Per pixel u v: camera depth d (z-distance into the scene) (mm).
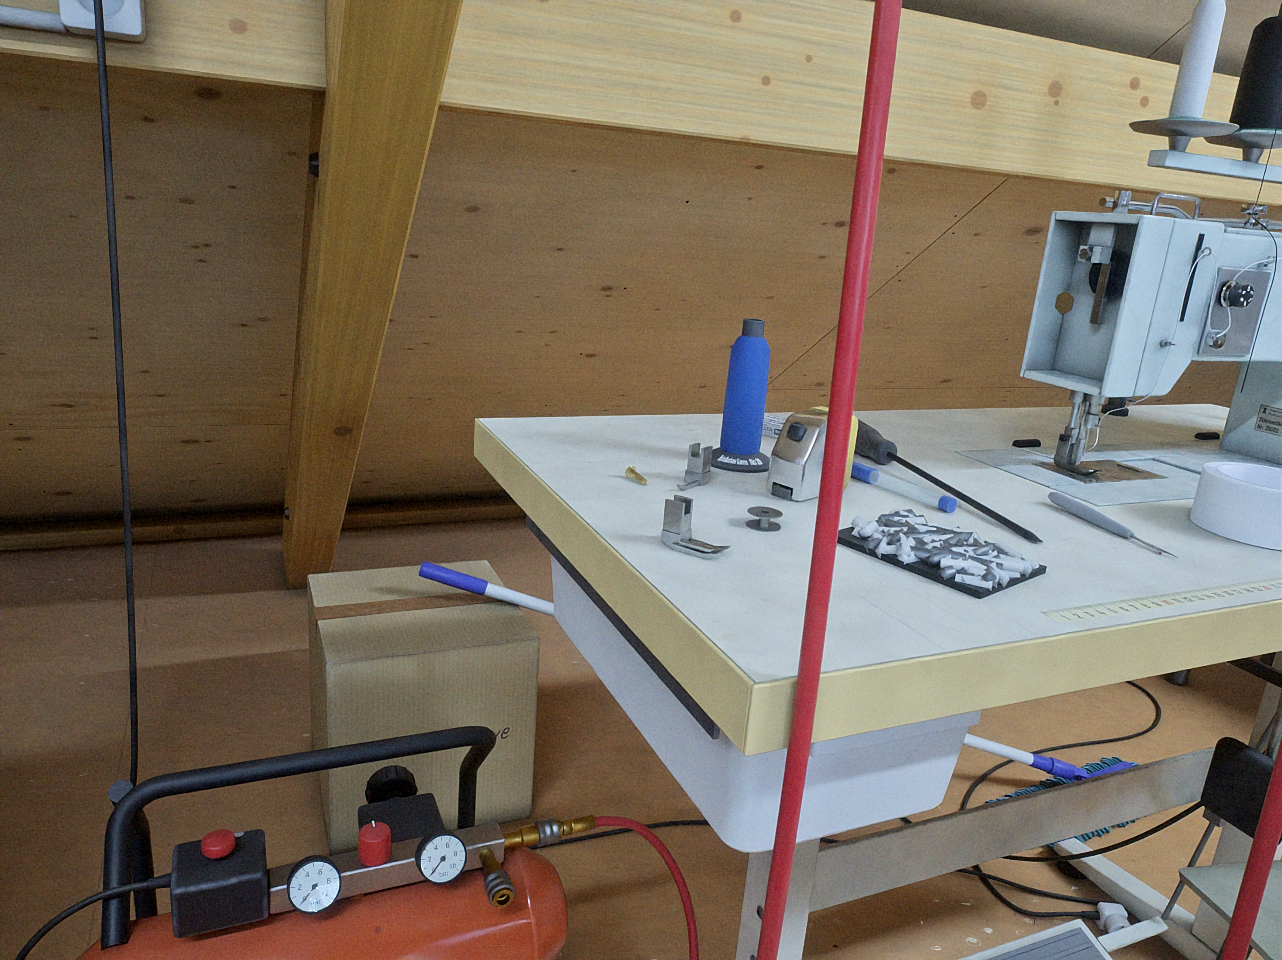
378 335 1301
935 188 1726
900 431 1015
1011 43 1293
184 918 808
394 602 1538
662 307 1991
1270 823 493
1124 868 1553
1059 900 1465
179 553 2526
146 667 1934
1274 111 1049
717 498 721
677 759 587
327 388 1414
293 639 2102
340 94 883
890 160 1295
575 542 659
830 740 490
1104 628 535
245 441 2278
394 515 2859
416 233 1568
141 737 1694
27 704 1768
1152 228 774
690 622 500
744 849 531
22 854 1385
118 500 2507
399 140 955
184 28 898
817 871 967
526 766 1525
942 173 1681
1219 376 3264
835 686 458
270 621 2179
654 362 2264
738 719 452
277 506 2789
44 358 1739
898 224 1830
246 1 913
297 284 1652
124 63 888
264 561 2519
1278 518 698
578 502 684
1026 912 1422
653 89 1105
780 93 1173
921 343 2458
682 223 1686
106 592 2260
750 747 447
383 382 2100
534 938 931
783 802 459
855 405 2853
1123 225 827
